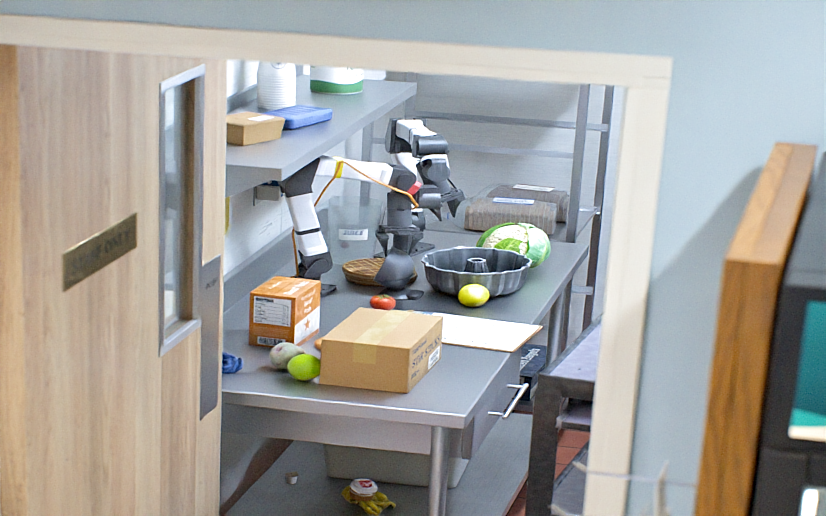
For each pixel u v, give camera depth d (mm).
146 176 3375
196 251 3687
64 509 3240
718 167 2496
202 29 2573
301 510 4885
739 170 2491
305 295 4433
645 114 2480
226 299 4690
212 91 3637
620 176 2517
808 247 1949
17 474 3073
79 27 2612
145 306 3463
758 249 1919
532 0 2472
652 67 2456
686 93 2470
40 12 2630
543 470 3975
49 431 3130
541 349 6109
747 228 2000
